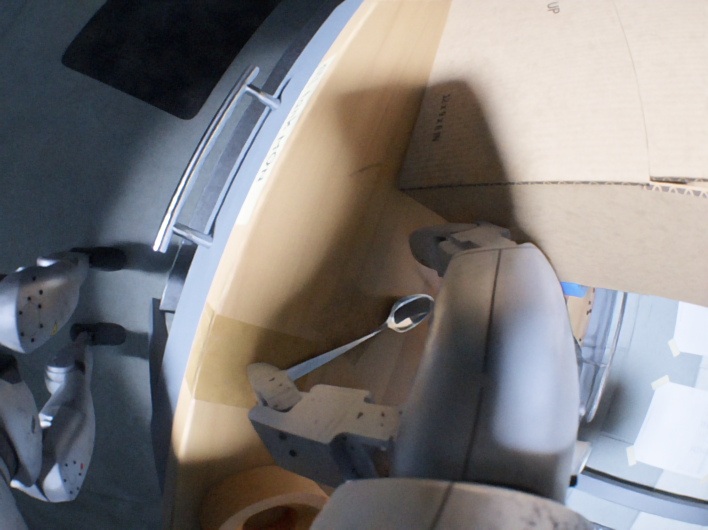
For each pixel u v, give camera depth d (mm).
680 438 353
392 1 179
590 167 107
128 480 741
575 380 55
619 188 101
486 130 156
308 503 149
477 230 134
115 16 549
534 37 142
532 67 140
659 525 277
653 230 116
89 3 464
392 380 219
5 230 470
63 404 302
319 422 82
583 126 112
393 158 197
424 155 189
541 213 160
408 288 218
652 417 431
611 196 110
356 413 83
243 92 217
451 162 170
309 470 85
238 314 147
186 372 153
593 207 127
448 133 178
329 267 177
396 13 183
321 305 177
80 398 347
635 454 423
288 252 161
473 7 194
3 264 473
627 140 94
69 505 534
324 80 160
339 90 166
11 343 163
